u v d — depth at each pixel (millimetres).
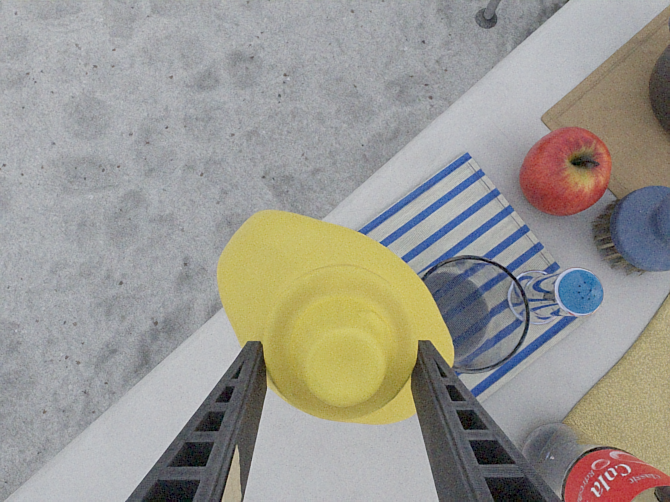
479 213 386
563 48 414
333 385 97
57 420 1069
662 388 369
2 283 1115
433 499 357
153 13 1224
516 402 368
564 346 375
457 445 88
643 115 404
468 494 78
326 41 1216
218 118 1182
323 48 1213
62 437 1064
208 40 1214
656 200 348
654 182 395
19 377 1083
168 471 82
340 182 1160
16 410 1072
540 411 367
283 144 1173
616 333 377
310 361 96
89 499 355
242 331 140
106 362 1090
